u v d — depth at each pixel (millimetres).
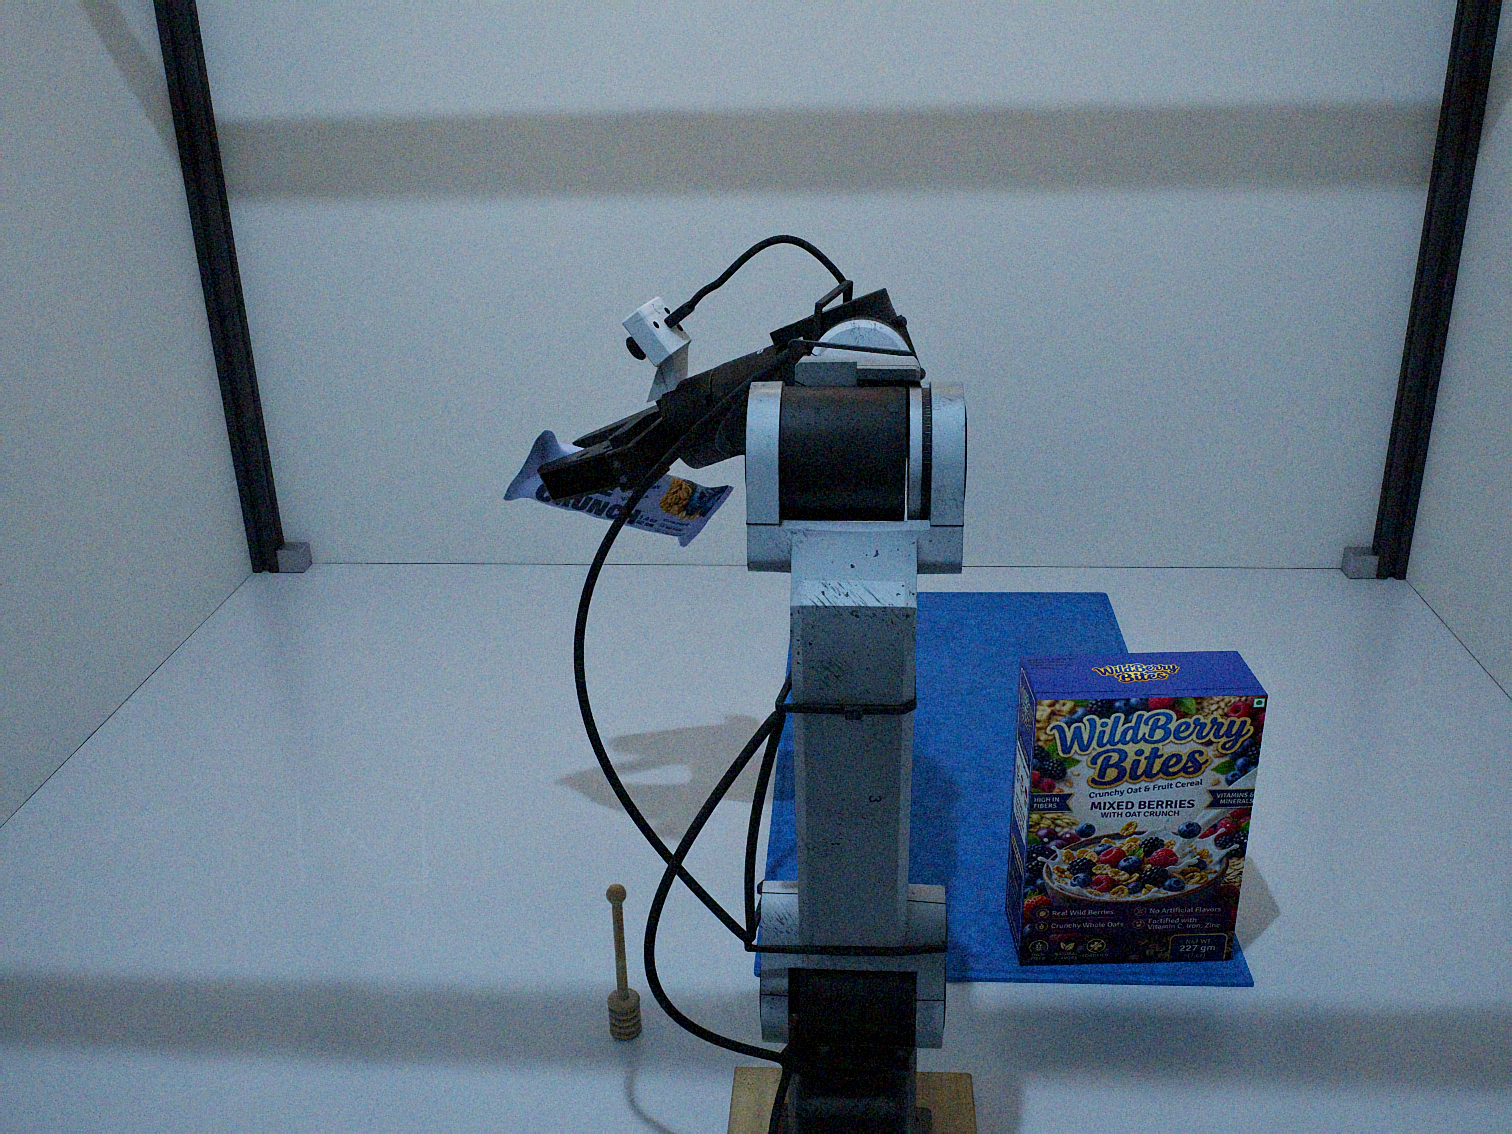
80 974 932
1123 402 1454
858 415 578
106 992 915
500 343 1471
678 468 1514
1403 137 1333
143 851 1065
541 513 1545
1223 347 1425
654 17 1333
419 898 1004
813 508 590
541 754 1187
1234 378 1437
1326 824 1065
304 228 1435
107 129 1249
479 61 1359
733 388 849
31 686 1140
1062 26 1313
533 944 954
